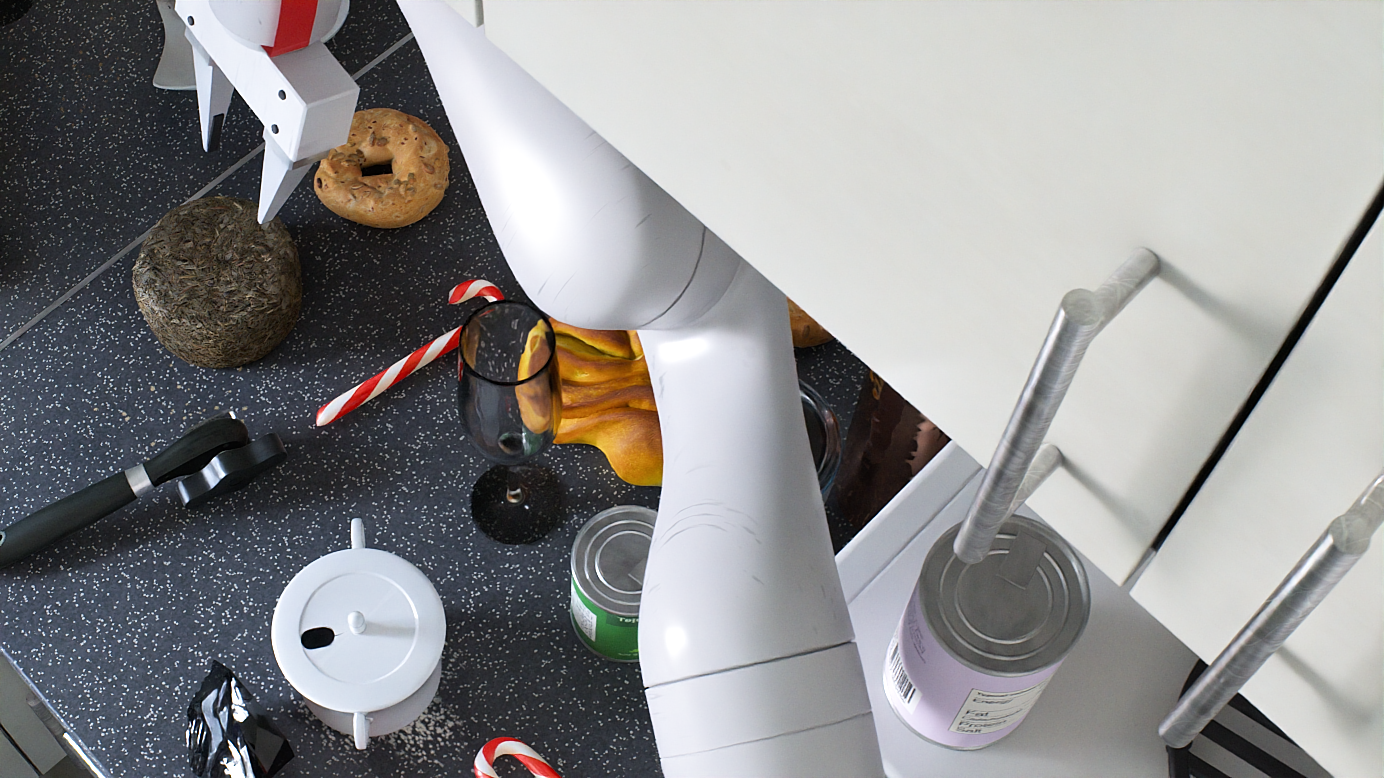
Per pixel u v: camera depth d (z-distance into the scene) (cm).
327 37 139.5
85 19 145.1
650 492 126.8
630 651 119.4
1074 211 57.0
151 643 121.7
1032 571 84.5
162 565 124.2
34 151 139.4
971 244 62.5
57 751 192.9
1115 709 92.6
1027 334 63.3
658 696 82.2
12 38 144.3
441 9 89.0
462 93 87.6
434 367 131.1
